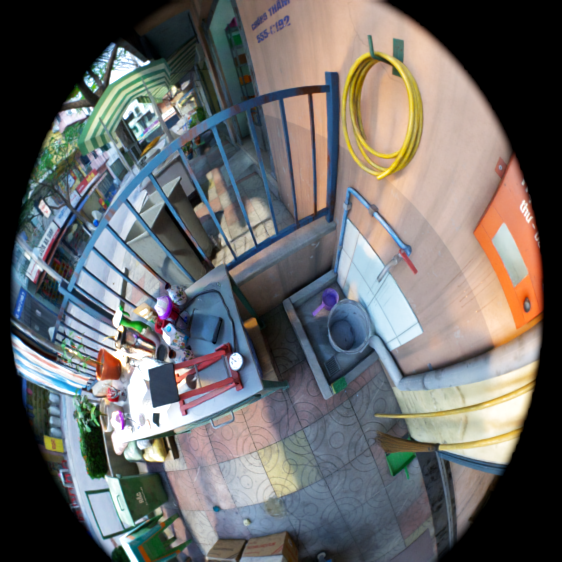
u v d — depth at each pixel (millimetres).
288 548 533
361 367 981
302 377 1163
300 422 1045
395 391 925
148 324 696
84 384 546
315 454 933
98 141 675
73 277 327
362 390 1031
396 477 681
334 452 909
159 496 775
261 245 899
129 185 337
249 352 549
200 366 546
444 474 475
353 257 939
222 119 366
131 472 865
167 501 835
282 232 904
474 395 239
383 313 826
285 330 1319
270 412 1111
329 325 1078
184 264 1230
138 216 438
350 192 685
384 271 505
